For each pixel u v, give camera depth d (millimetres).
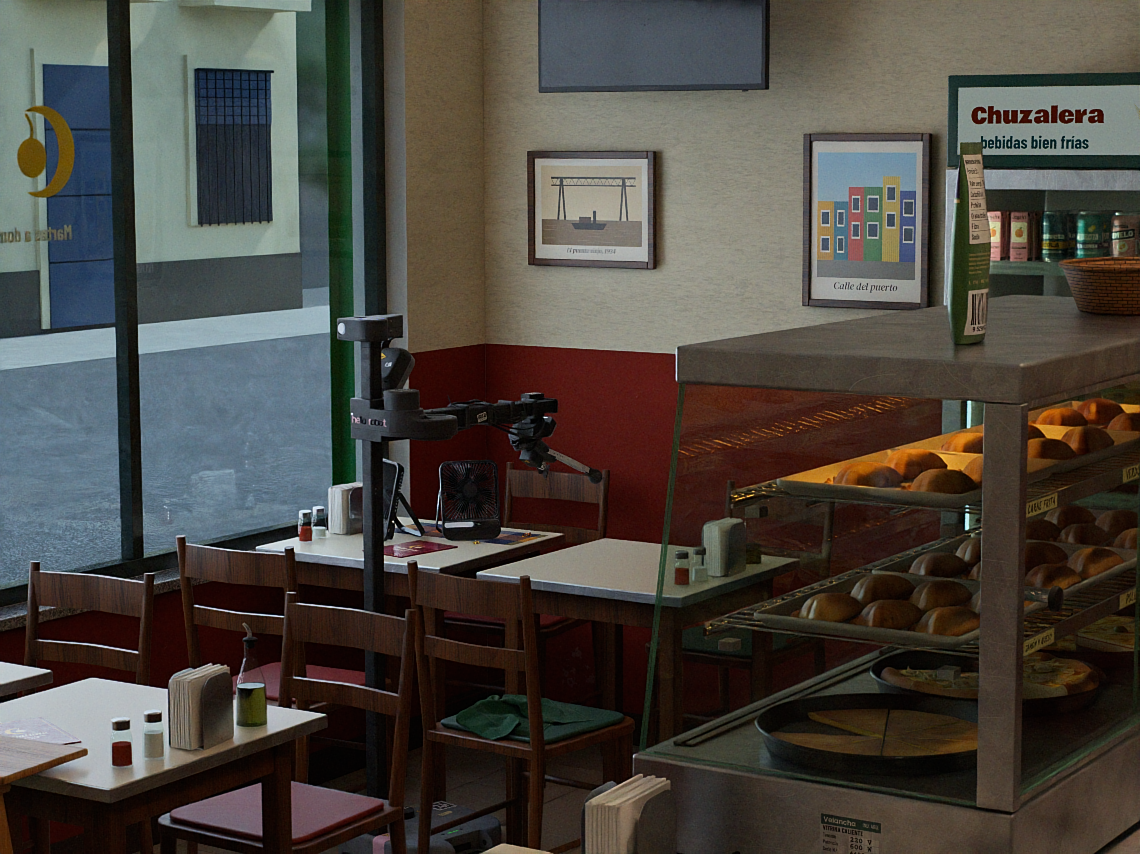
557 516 7212
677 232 6879
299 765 5739
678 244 6881
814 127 6605
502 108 7162
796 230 6670
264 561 5681
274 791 4439
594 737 5481
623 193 6939
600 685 6977
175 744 4212
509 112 7150
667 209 6889
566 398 7148
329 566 6240
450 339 7131
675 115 6841
